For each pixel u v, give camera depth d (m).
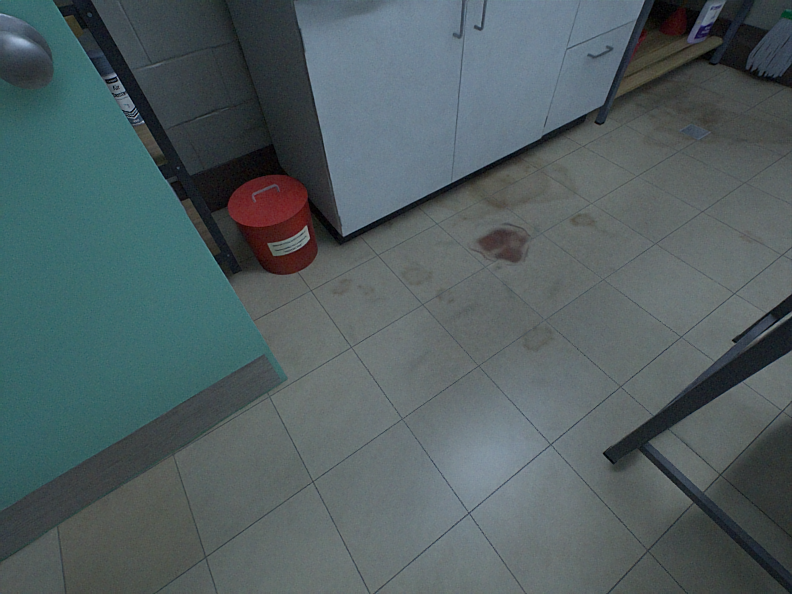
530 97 1.592
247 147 1.668
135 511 1.065
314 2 0.931
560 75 1.609
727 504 1.011
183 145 1.522
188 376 0.979
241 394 1.161
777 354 0.587
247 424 1.190
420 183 1.553
